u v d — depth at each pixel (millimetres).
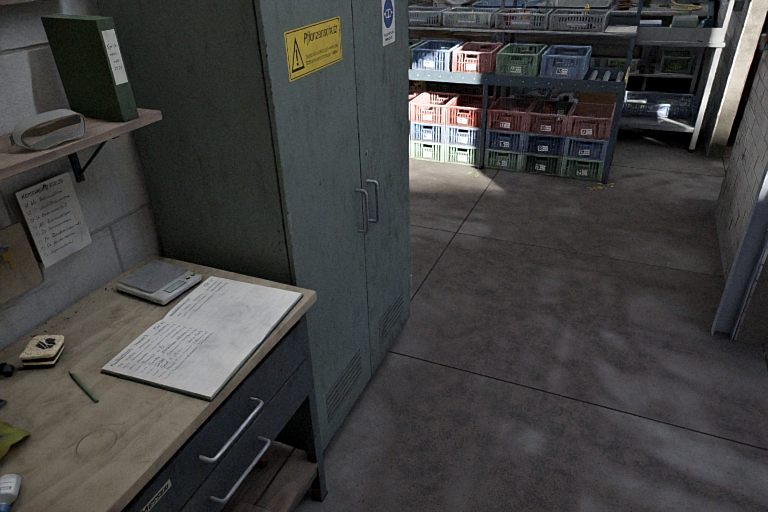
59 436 1162
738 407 2340
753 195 2877
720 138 4656
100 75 1351
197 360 1332
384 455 2163
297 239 1648
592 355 2632
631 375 2512
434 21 4810
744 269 2580
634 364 2573
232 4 1332
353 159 1898
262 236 1651
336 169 1797
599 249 3478
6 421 1203
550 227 3746
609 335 2756
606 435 2224
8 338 1460
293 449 1956
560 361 2601
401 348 2707
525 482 2046
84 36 1313
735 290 2640
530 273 3259
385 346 2543
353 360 2210
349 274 2035
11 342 1469
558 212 3936
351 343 2168
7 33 1328
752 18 4214
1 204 1382
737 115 5357
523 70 4385
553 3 6937
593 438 2212
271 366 1467
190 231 1762
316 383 1943
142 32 1472
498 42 5034
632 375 2512
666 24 6226
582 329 2800
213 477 1316
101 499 1031
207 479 1296
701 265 3290
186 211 1726
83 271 1627
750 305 2598
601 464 2107
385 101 2058
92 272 1656
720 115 4579
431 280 3221
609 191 4217
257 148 1505
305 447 2071
